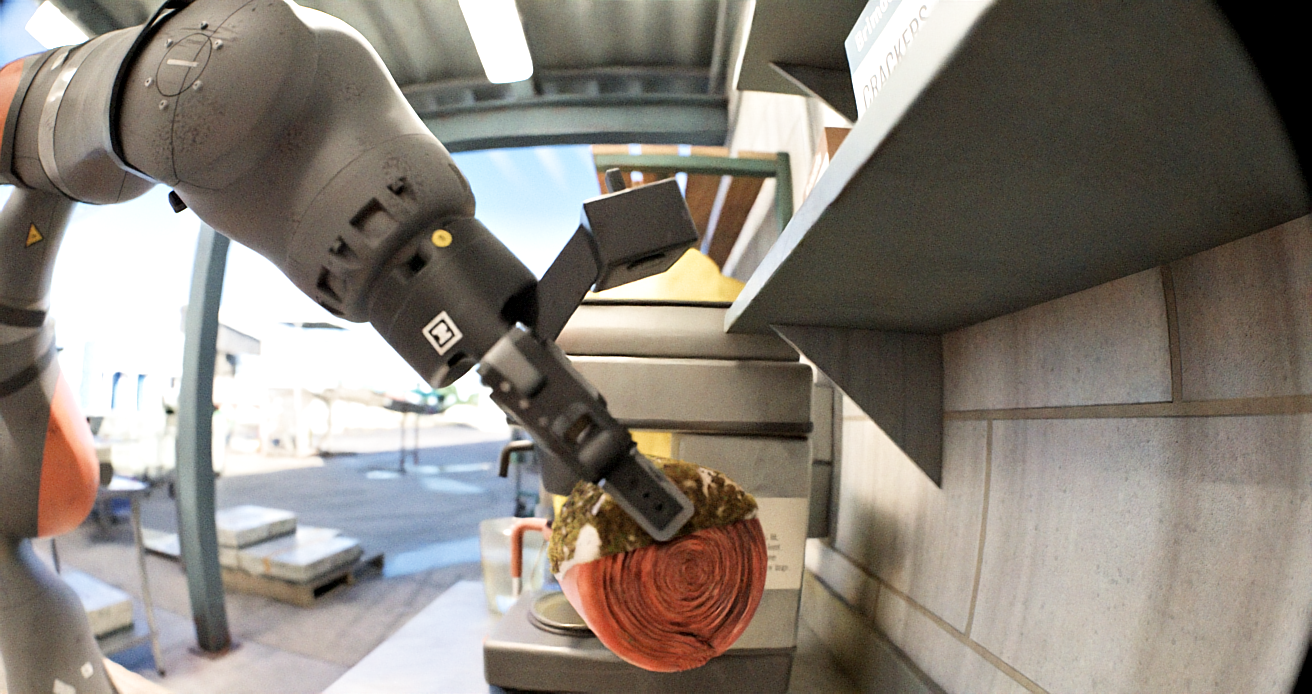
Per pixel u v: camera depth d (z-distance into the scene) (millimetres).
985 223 186
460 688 547
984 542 362
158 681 1472
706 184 1136
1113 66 65
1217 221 98
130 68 123
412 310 206
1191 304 147
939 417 445
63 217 282
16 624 265
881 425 449
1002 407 349
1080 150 109
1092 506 235
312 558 2848
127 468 5363
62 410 350
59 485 349
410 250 207
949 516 424
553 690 536
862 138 156
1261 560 83
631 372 531
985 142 125
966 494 398
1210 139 61
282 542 3113
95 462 420
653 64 1790
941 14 89
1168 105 64
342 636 2395
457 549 4490
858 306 369
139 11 974
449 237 208
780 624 517
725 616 236
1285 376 74
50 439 331
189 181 154
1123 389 211
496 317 208
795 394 519
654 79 1884
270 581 2731
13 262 232
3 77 101
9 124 128
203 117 139
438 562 4021
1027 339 313
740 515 236
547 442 182
